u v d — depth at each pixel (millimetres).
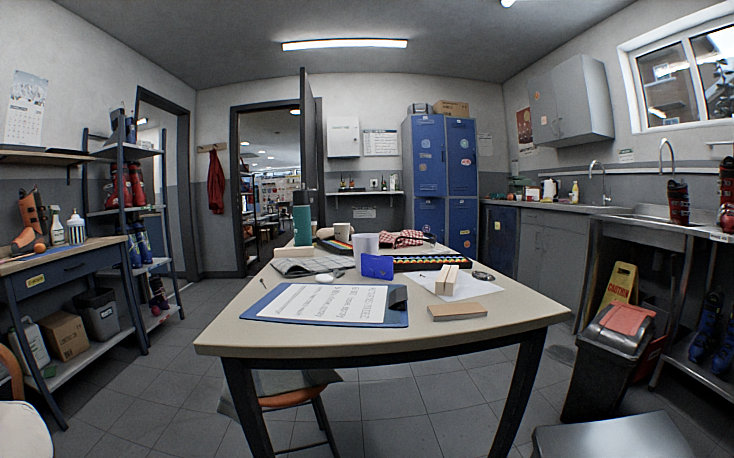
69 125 1118
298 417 1083
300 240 1079
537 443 493
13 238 740
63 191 1149
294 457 848
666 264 1108
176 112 2640
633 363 571
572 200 2003
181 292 2728
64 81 965
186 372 1335
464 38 2076
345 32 2069
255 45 2124
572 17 1338
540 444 485
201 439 867
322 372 756
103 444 650
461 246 2889
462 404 1111
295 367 448
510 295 551
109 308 1216
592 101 1443
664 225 797
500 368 1344
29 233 755
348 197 3219
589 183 1878
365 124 3094
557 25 1518
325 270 804
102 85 1355
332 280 711
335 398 1225
